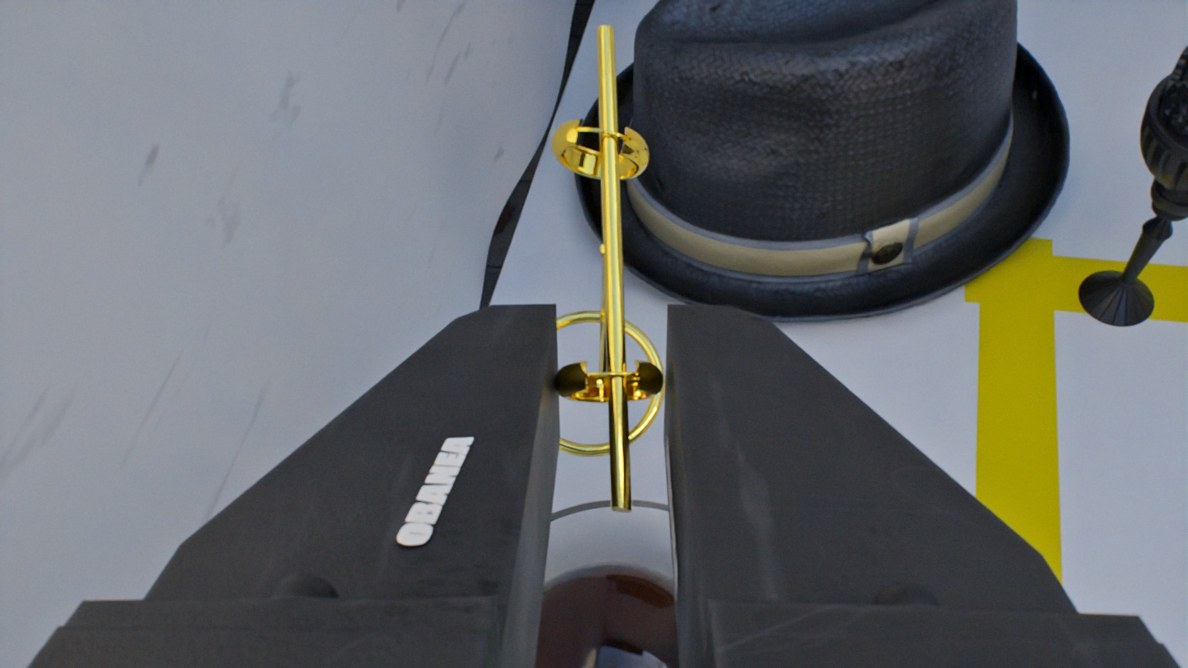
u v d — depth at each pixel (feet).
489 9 1.547
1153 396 1.373
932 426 1.398
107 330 0.802
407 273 1.373
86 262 0.769
